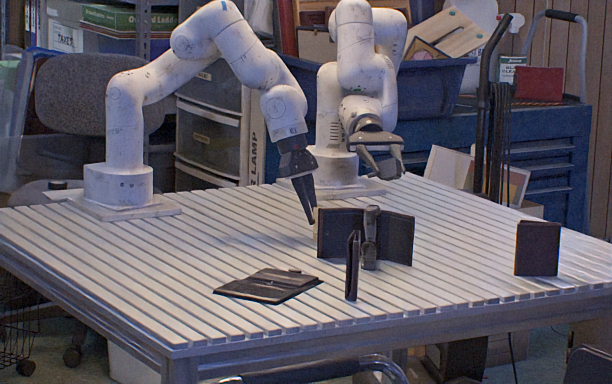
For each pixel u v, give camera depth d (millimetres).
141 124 3587
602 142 6432
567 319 3196
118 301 2962
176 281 3102
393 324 2969
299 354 2894
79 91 5270
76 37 6274
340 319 2909
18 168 5669
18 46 6843
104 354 5097
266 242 3409
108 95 3561
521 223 3220
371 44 3567
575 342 4046
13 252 3333
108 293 3008
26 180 5642
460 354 4634
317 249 3299
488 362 5109
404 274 3212
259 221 3581
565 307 3187
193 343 2762
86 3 6237
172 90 3657
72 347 5150
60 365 4980
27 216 3557
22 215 3550
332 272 3206
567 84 6272
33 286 3281
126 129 3565
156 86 3624
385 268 3249
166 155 5993
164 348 2764
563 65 6242
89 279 3114
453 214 3715
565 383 2572
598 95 6371
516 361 5175
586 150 5587
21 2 6811
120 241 3371
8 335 5240
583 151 5581
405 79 5063
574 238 3543
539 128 5450
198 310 2928
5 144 5800
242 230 3499
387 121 3538
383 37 3672
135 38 5818
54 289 3216
